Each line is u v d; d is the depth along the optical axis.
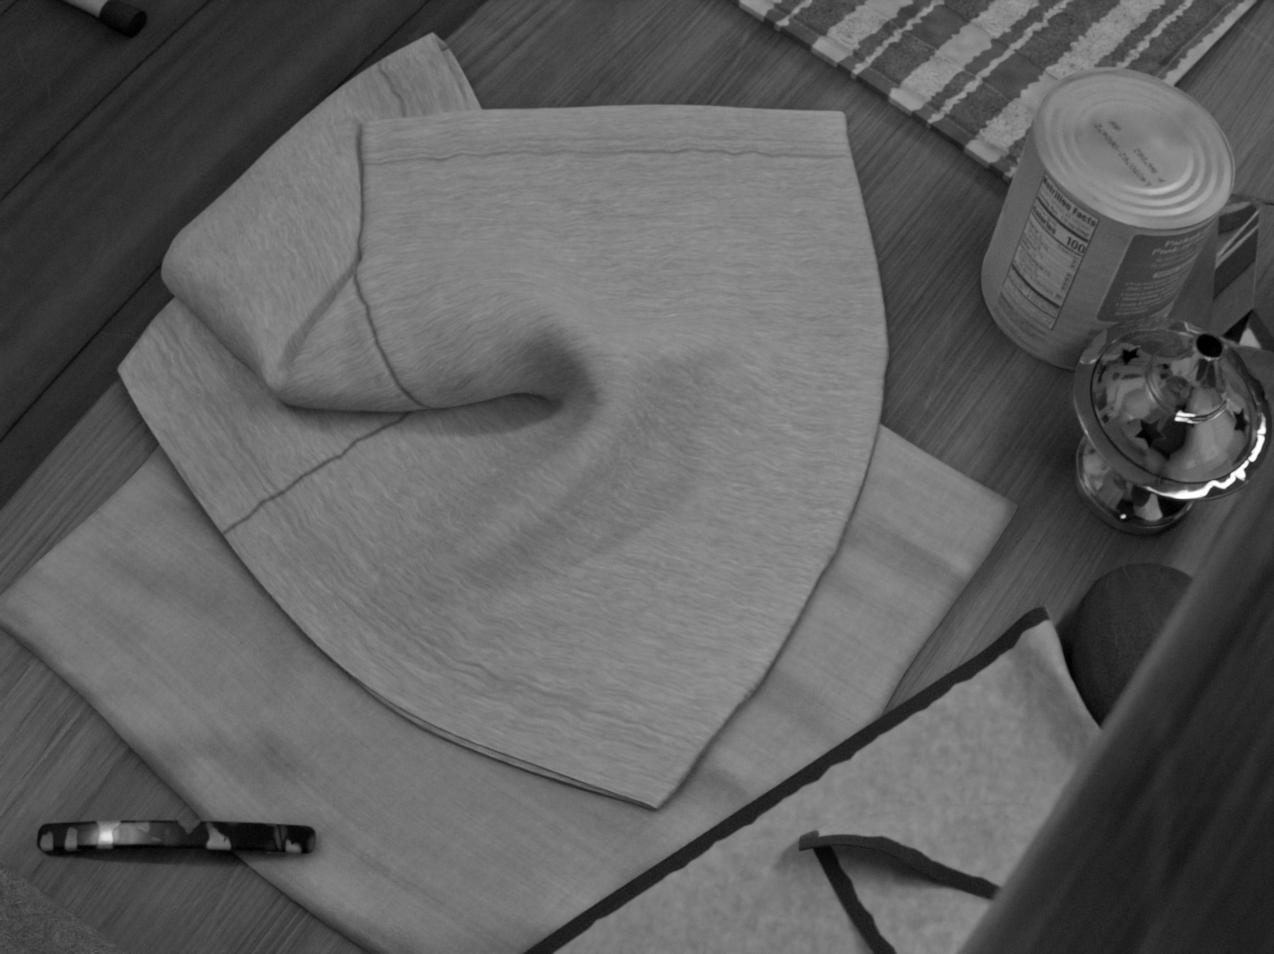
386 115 0.721
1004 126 0.737
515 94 0.736
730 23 0.752
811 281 0.709
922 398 0.700
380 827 0.642
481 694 0.653
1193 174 0.619
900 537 0.681
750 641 0.663
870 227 0.722
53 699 0.653
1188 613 0.131
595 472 0.649
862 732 0.657
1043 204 0.632
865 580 0.676
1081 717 0.642
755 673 0.658
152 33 1.826
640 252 0.706
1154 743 0.126
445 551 0.652
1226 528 0.151
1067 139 0.620
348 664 0.654
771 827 0.645
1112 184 0.616
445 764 0.648
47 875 0.634
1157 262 0.632
